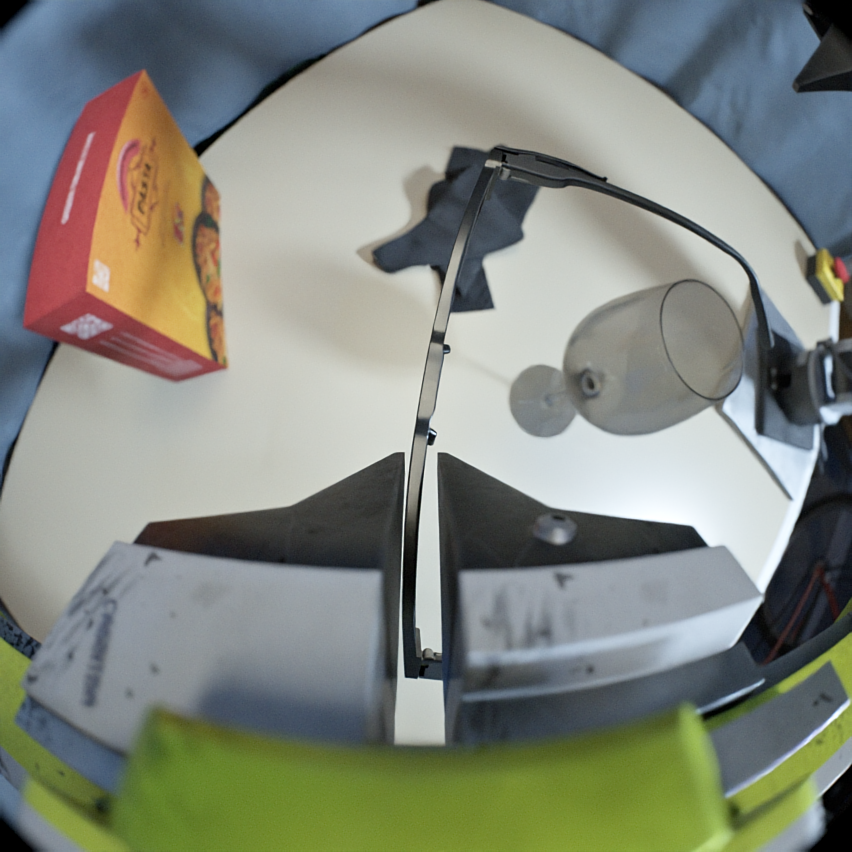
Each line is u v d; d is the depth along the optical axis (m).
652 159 0.411
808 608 0.778
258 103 0.545
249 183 0.375
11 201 0.176
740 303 0.402
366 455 0.362
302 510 0.061
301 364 0.364
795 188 0.392
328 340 0.367
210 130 0.372
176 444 0.351
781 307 0.410
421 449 0.088
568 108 0.409
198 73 0.275
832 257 0.414
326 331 0.368
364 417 0.364
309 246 0.373
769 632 0.913
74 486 0.339
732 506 0.380
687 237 0.403
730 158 0.430
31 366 0.321
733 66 0.275
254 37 0.294
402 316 0.373
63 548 0.331
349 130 0.387
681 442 0.381
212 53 0.262
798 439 0.362
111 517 0.340
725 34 0.229
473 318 0.376
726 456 0.384
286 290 0.368
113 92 0.158
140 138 0.186
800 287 0.418
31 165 0.173
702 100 0.390
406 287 0.375
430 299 0.375
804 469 0.376
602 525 0.054
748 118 0.351
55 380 0.345
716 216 0.412
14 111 0.105
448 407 0.369
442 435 0.367
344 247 0.375
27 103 0.113
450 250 0.362
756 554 0.379
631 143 0.411
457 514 0.061
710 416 0.386
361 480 0.079
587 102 0.414
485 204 0.340
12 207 0.182
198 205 0.308
